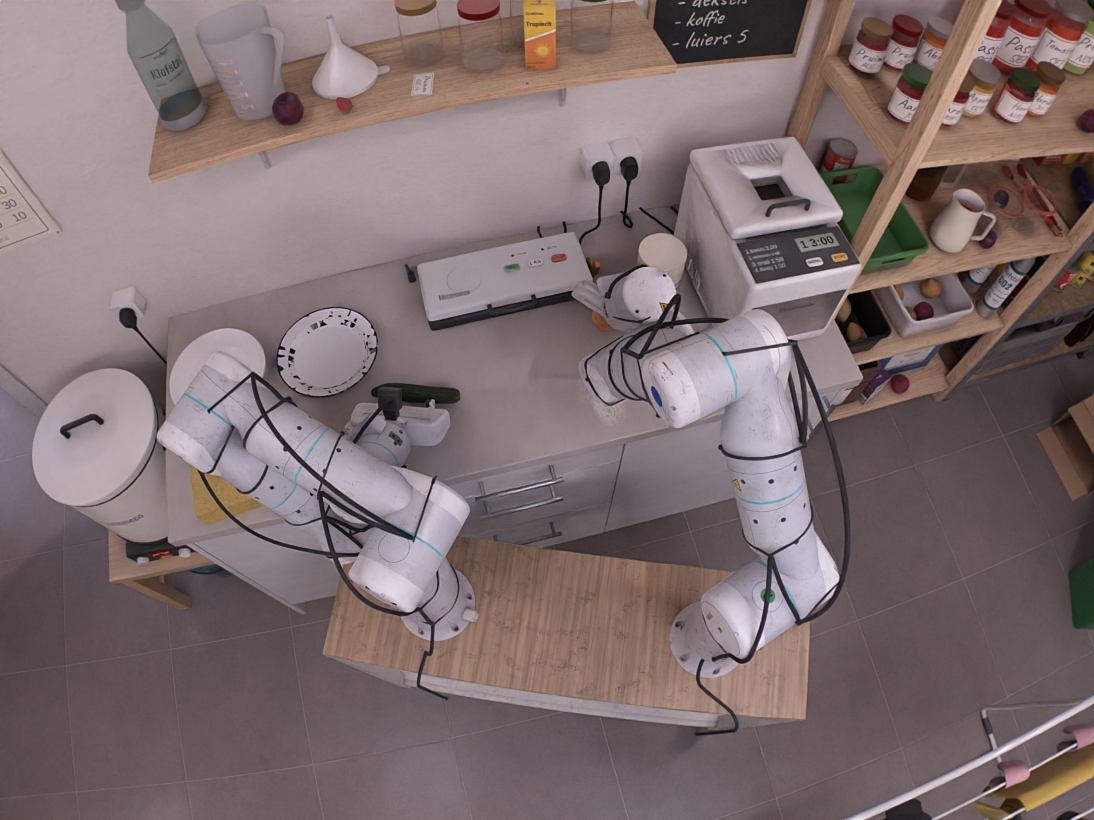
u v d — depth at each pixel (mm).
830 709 2007
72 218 1264
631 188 1664
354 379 1505
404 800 1916
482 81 1074
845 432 2444
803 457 2403
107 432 1491
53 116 1048
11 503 2357
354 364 1544
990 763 1881
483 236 1691
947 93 1019
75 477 1447
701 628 1158
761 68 1401
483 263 1566
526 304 1523
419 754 1981
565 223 1713
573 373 1525
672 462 1733
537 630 1379
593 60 1097
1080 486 2306
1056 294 2062
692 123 1512
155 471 1560
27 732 1957
